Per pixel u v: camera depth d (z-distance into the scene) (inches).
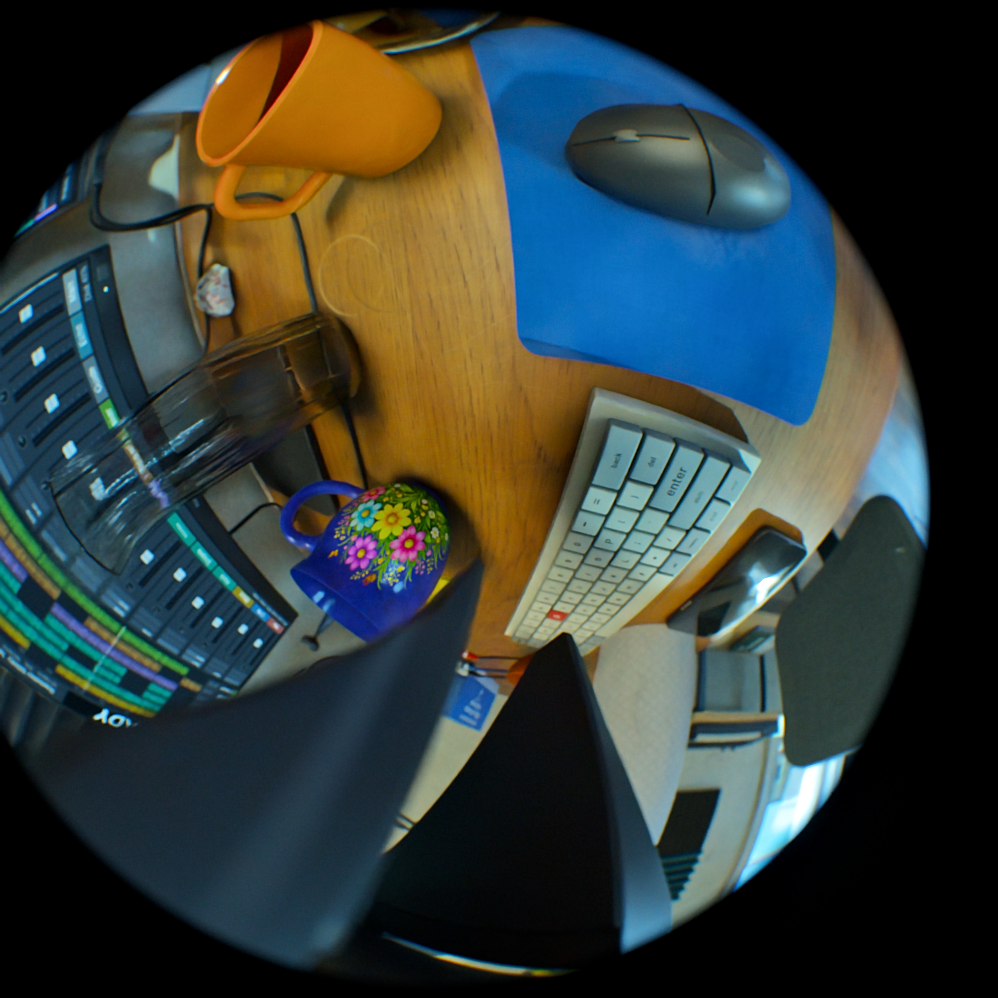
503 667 18.59
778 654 7.77
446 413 7.23
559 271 3.72
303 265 5.51
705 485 3.99
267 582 12.93
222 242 5.58
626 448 4.45
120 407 4.92
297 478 12.46
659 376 4.01
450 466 8.37
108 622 4.89
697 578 6.27
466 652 16.24
